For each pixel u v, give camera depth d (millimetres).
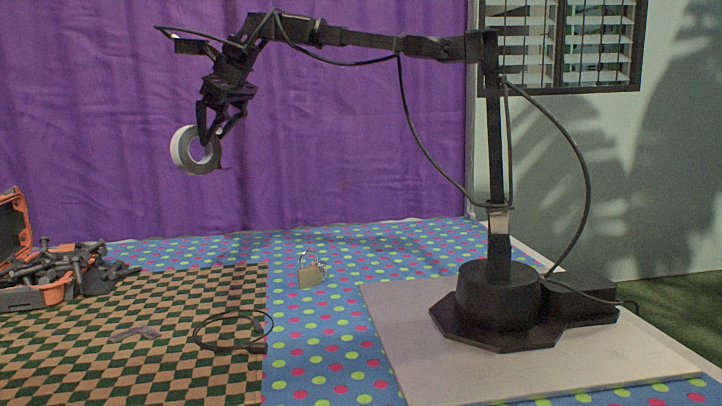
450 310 823
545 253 2959
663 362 671
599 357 688
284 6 1275
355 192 1409
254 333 805
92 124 1254
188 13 1232
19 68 1200
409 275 1028
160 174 1304
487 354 704
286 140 1339
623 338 735
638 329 760
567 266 3009
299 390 651
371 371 689
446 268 1060
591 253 3022
